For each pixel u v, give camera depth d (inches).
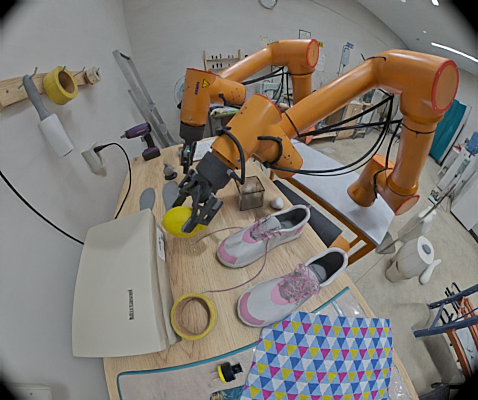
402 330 21.02
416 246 25.24
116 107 27.29
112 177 22.21
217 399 5.81
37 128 7.27
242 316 9.46
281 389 6.07
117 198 22.47
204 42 49.65
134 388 5.70
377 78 8.62
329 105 11.47
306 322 9.58
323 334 8.64
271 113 9.38
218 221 17.58
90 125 17.02
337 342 7.86
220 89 13.15
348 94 10.43
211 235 16.27
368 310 9.09
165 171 23.23
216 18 42.56
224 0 36.59
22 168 5.85
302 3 40.77
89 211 14.60
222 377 6.46
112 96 25.30
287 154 11.40
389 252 38.81
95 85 18.02
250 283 12.45
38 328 3.61
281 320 9.40
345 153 89.38
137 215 13.13
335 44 61.22
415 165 9.80
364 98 92.62
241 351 8.57
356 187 22.10
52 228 8.51
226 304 11.27
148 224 12.32
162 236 15.39
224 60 58.45
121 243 10.95
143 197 21.21
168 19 37.21
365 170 19.83
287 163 11.89
